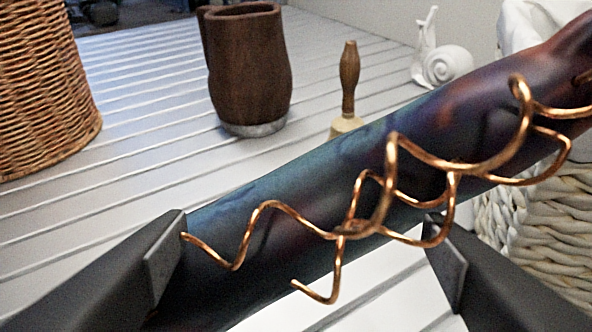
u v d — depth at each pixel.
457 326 0.320
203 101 0.700
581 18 0.098
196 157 0.544
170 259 0.105
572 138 0.106
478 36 0.735
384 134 0.121
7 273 0.386
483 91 0.103
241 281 0.126
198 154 0.561
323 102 0.670
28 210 0.470
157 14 1.759
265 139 0.577
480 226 0.378
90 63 0.881
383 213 0.070
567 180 0.225
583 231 0.236
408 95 0.679
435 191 0.114
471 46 0.755
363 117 0.632
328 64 0.817
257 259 0.126
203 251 0.126
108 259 0.088
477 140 0.103
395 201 0.120
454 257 0.093
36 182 0.512
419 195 0.117
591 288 0.263
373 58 0.835
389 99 0.670
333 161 0.129
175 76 0.796
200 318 0.126
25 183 0.510
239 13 0.562
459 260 0.090
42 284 0.373
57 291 0.076
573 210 0.233
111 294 0.077
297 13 1.172
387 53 0.857
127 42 1.001
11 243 0.425
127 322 0.082
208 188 0.485
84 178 0.514
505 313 0.072
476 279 0.083
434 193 0.115
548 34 0.383
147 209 0.457
